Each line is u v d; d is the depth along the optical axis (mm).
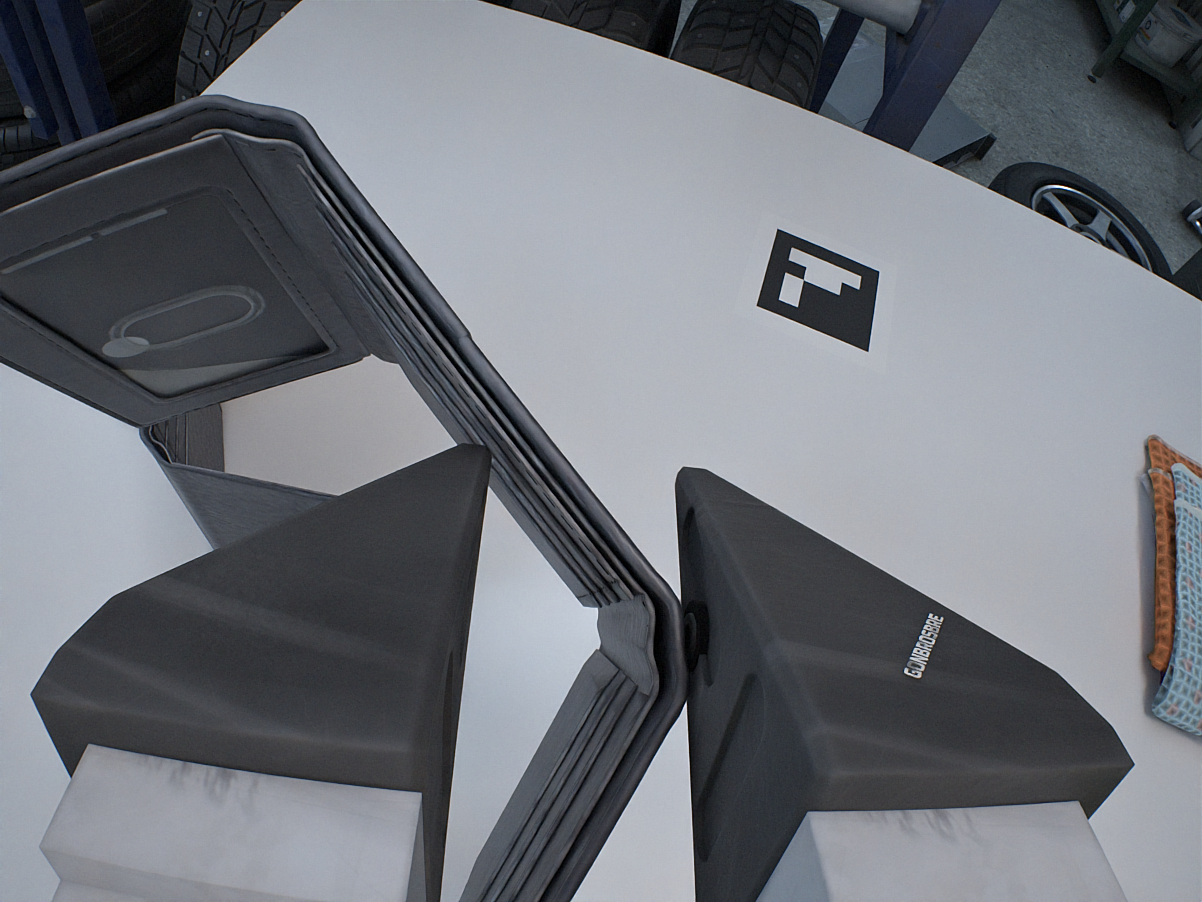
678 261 450
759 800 58
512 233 435
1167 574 395
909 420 431
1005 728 52
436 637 55
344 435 356
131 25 1058
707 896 67
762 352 431
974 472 424
